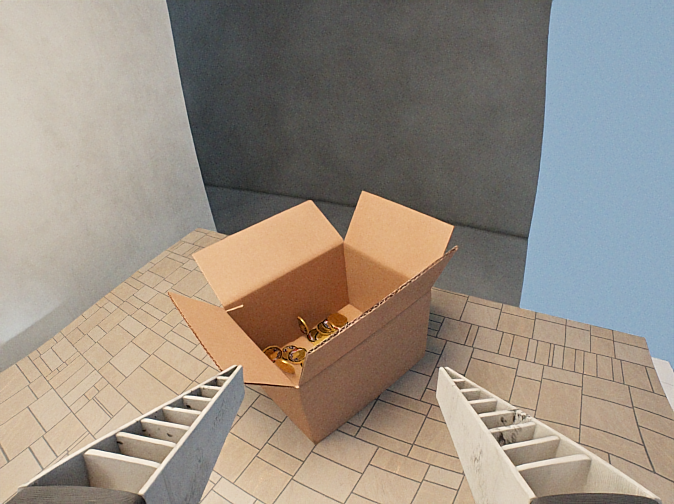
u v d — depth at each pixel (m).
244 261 0.604
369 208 0.652
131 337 0.734
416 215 0.583
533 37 1.618
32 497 0.063
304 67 2.472
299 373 0.627
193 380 0.630
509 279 2.003
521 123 1.956
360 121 2.516
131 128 1.028
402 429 0.518
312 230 0.676
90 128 0.893
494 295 1.906
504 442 0.098
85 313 0.814
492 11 1.651
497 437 0.098
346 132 2.620
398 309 0.485
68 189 0.876
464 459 0.111
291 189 3.187
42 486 0.065
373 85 2.313
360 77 2.323
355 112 2.494
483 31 1.751
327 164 2.860
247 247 0.618
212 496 0.432
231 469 0.474
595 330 0.612
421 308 0.554
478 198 2.387
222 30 2.585
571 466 0.075
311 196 3.119
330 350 0.388
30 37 0.706
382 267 0.626
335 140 2.704
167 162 1.202
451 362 0.619
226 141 3.256
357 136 2.595
